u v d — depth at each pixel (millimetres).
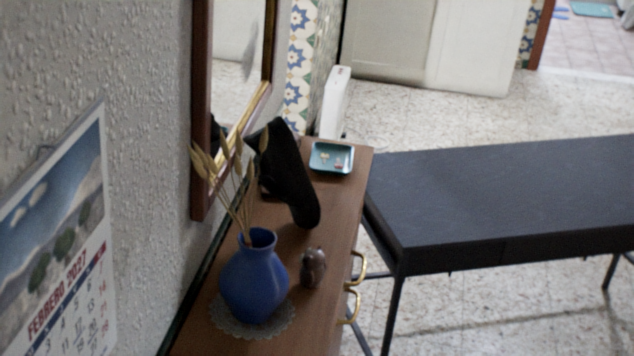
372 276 2797
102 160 962
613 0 6160
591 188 2395
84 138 895
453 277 3147
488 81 4545
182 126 1306
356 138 4125
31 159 786
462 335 2858
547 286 3121
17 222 768
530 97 4650
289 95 3740
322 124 3835
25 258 800
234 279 1455
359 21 4565
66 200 876
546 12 4784
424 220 2210
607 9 6031
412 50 4572
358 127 4234
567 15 5945
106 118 965
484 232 2170
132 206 1123
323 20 3774
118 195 1057
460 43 4479
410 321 2911
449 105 4513
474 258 2184
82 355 1013
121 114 1014
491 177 2428
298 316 1542
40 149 802
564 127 4329
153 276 1293
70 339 962
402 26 4513
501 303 3020
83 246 950
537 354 2787
